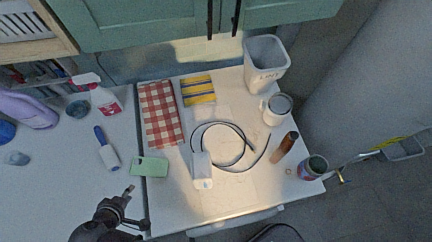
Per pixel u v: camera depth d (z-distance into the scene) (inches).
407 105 32.84
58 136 35.07
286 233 54.33
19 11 17.61
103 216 18.69
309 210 67.03
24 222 29.20
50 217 29.53
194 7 19.30
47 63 32.82
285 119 37.68
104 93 32.09
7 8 17.25
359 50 35.67
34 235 28.52
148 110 36.08
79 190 31.25
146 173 32.43
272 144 35.43
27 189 31.15
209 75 40.49
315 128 52.16
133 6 18.22
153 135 33.92
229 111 38.02
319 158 29.92
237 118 37.53
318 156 29.63
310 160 31.85
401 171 73.65
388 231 64.93
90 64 37.96
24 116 31.16
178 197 31.17
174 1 18.68
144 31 20.24
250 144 35.33
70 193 31.03
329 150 52.92
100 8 17.74
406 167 74.35
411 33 27.44
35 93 41.07
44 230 28.80
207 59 43.92
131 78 43.52
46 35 20.23
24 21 18.59
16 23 18.61
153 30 20.38
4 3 16.91
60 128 35.74
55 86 37.50
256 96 39.78
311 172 28.52
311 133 54.44
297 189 32.14
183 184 32.06
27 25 19.49
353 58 37.13
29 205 30.18
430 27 25.62
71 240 16.55
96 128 34.36
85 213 29.85
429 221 66.62
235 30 21.26
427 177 72.94
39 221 29.28
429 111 32.37
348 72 38.44
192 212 30.28
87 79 28.85
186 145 34.95
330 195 69.36
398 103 33.36
